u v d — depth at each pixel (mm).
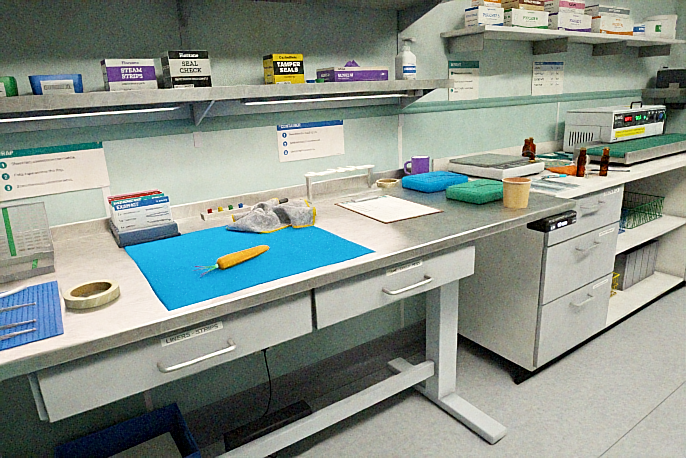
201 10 1491
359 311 1113
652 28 2688
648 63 3161
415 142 2121
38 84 1111
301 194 1761
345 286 1073
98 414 1582
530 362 1933
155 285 975
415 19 1841
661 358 2139
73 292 923
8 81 1076
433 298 1771
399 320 2313
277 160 1757
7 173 1291
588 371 2078
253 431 1473
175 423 1673
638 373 2040
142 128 1463
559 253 1822
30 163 1317
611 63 2896
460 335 2447
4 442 1433
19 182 1312
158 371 865
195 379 1761
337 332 2105
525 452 1636
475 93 2261
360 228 1315
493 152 2414
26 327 808
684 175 2605
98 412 1581
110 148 1430
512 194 1436
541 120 2611
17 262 1148
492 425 1711
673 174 2652
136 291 951
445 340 1807
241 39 1583
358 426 1815
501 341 2048
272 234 1294
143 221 1291
